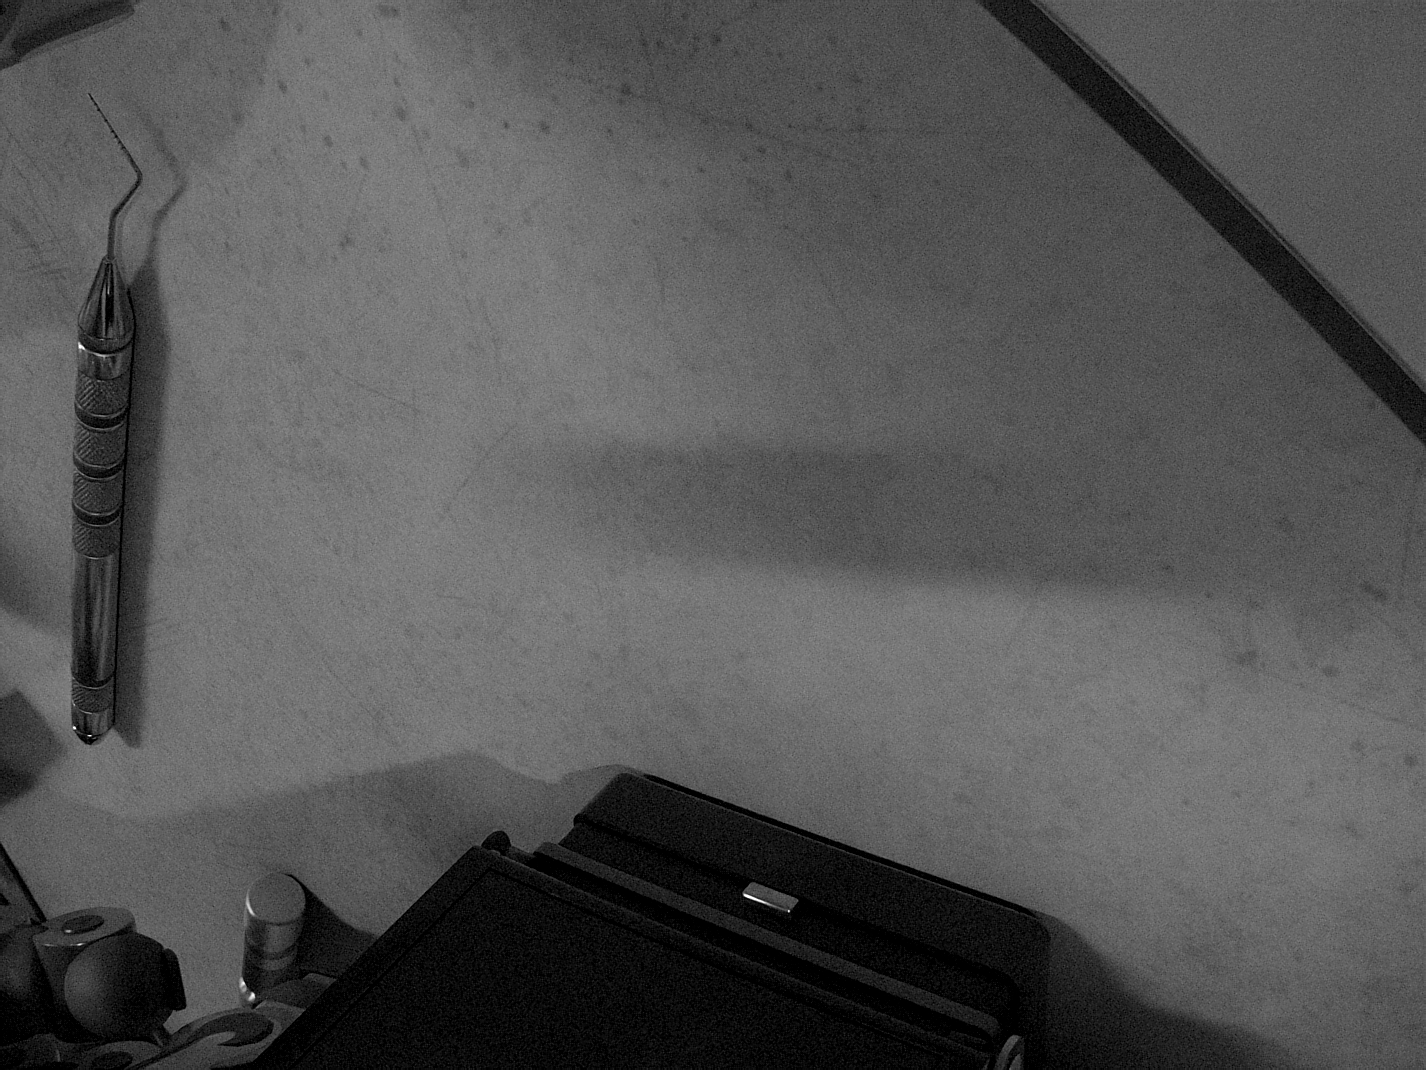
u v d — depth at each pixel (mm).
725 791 229
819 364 179
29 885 444
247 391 244
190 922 380
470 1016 190
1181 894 190
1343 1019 185
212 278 234
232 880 350
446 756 267
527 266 196
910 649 194
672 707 226
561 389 204
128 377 258
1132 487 164
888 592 191
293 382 236
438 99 189
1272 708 168
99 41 220
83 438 263
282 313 229
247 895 322
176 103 217
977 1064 177
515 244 195
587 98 177
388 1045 187
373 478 237
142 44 215
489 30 179
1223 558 162
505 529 226
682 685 222
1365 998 182
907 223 162
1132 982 203
